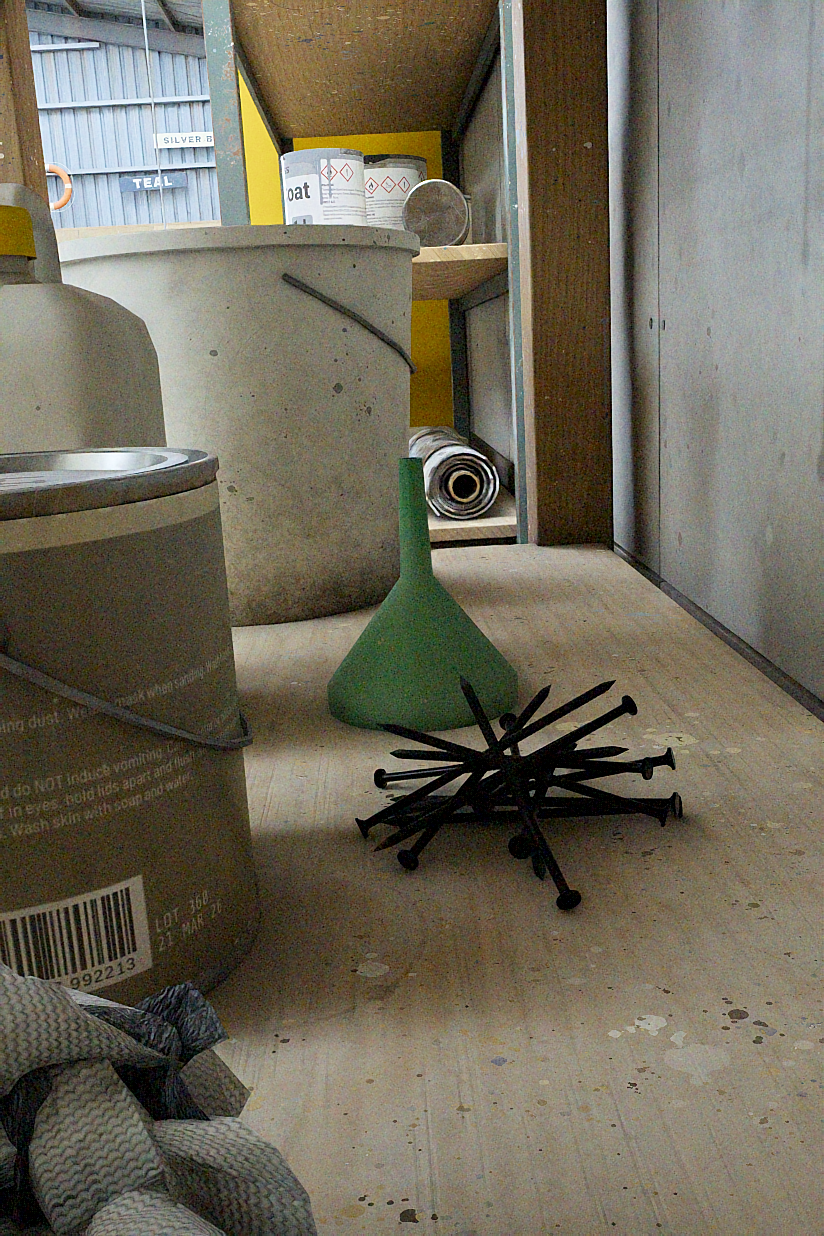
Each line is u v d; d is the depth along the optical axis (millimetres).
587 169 945
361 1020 309
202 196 16798
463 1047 294
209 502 321
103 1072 179
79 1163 169
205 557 317
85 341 466
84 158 16622
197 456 357
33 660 275
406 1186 246
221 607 330
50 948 291
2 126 922
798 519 623
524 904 368
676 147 817
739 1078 276
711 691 576
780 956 329
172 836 309
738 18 670
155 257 704
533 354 980
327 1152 258
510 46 1372
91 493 277
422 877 391
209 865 324
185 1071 197
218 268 704
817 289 577
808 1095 268
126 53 16314
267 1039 303
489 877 388
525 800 393
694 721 533
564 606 781
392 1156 256
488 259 1470
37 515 270
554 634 707
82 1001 197
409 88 2063
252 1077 287
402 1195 244
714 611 793
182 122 16552
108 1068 179
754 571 702
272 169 2564
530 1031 300
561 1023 302
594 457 1001
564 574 888
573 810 428
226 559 760
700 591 825
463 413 2622
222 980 333
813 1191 238
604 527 1016
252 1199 168
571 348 979
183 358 721
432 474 1587
